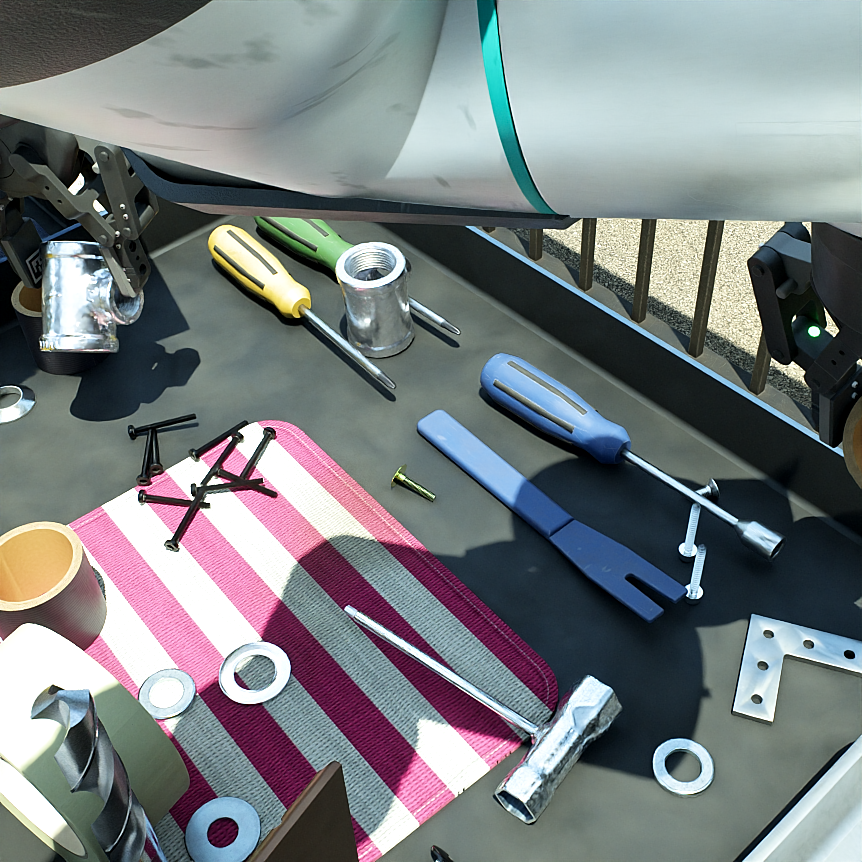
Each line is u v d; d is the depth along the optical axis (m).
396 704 0.559
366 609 0.601
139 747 0.459
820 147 0.183
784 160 0.188
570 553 0.616
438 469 0.674
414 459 0.681
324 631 0.592
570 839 0.510
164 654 0.586
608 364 0.719
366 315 0.720
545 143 0.200
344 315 0.780
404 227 0.826
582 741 0.525
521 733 0.545
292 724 0.554
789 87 0.176
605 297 1.790
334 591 0.610
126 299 0.663
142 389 0.736
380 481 0.669
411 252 0.828
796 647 0.571
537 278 0.731
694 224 2.204
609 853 0.505
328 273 0.815
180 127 0.146
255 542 0.636
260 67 0.133
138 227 0.600
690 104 0.184
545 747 0.519
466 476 0.669
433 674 0.571
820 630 0.583
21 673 0.459
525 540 0.633
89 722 0.370
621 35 0.180
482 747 0.541
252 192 0.236
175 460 0.689
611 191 0.208
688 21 0.175
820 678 0.563
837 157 0.184
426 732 0.548
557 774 0.514
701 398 0.666
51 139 0.571
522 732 0.545
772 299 0.448
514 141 0.201
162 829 0.519
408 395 0.721
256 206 0.236
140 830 0.435
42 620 0.558
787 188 0.195
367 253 0.728
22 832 0.524
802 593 0.599
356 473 0.675
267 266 0.775
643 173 0.200
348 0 0.130
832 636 0.575
